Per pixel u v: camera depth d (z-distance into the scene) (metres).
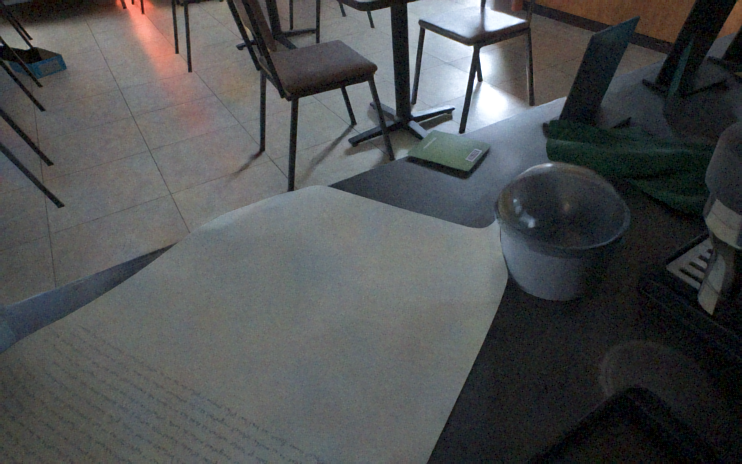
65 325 0.360
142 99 2.915
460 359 0.337
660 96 0.648
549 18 3.852
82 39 3.864
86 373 0.339
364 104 2.750
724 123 0.585
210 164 2.301
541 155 0.543
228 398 0.320
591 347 0.342
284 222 0.463
